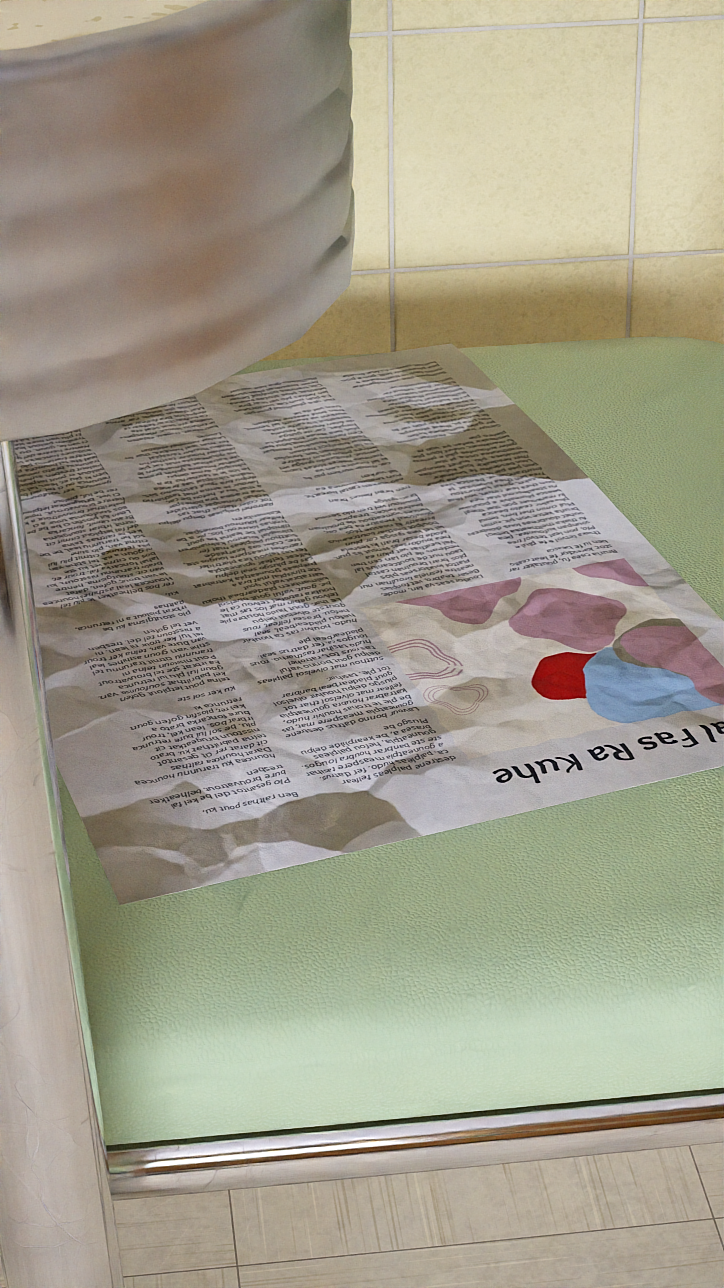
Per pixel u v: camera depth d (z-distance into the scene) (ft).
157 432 2.864
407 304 3.695
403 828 2.187
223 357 1.186
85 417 1.151
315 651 2.437
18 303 1.112
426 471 2.762
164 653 2.438
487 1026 2.013
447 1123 2.076
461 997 2.018
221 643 2.453
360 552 2.606
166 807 2.217
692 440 2.835
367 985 2.026
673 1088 2.065
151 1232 3.868
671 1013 2.027
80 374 1.141
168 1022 1.996
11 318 1.113
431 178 3.596
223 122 1.131
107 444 2.838
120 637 2.466
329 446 2.822
